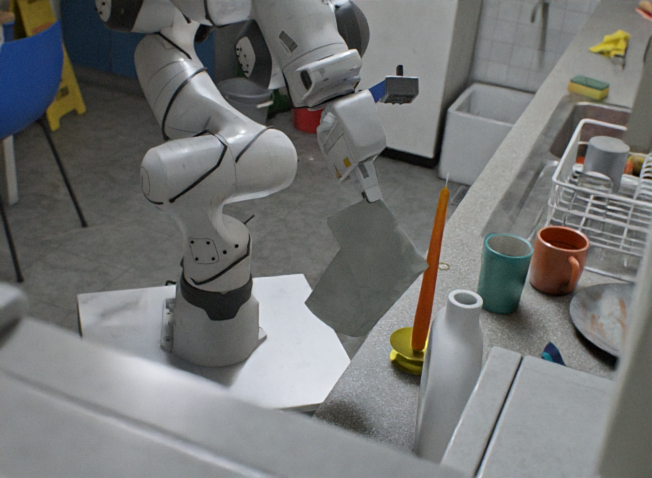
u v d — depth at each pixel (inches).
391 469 12.61
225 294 56.94
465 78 166.45
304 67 40.92
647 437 12.22
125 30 57.04
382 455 12.84
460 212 67.80
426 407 39.82
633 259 64.09
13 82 108.68
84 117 168.70
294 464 12.52
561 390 32.11
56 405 13.15
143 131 165.46
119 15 55.78
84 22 177.37
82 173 148.02
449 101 159.04
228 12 51.87
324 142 45.55
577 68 102.83
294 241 134.52
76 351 14.30
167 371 14.07
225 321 57.99
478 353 40.03
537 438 29.71
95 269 122.69
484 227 65.72
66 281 119.45
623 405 12.15
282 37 42.56
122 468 12.16
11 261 122.53
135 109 174.46
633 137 24.08
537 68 163.13
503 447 29.17
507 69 165.42
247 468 12.41
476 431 29.86
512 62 164.49
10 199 135.73
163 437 12.79
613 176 70.35
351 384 48.43
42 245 126.94
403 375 49.54
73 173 147.72
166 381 13.85
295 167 55.61
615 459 12.58
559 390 32.10
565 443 29.62
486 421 30.35
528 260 54.19
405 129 158.37
